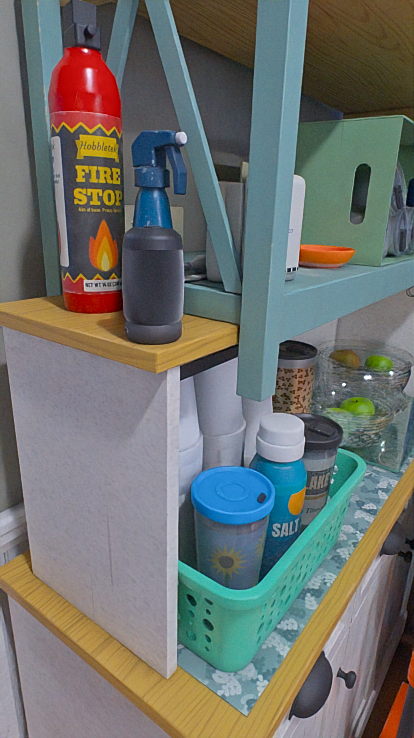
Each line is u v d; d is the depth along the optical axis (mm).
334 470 893
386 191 648
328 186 694
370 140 643
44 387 485
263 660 512
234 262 423
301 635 546
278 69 349
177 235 353
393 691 1318
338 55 739
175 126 751
